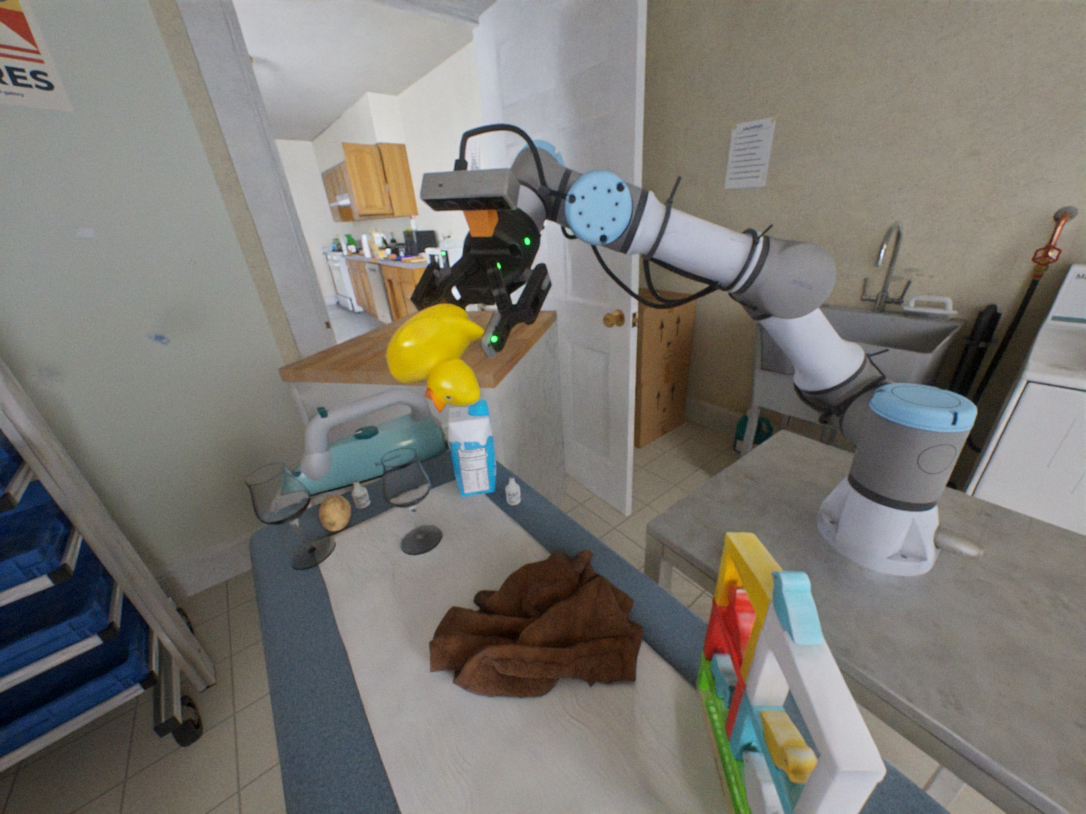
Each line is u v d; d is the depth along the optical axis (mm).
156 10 1103
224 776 1034
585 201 358
